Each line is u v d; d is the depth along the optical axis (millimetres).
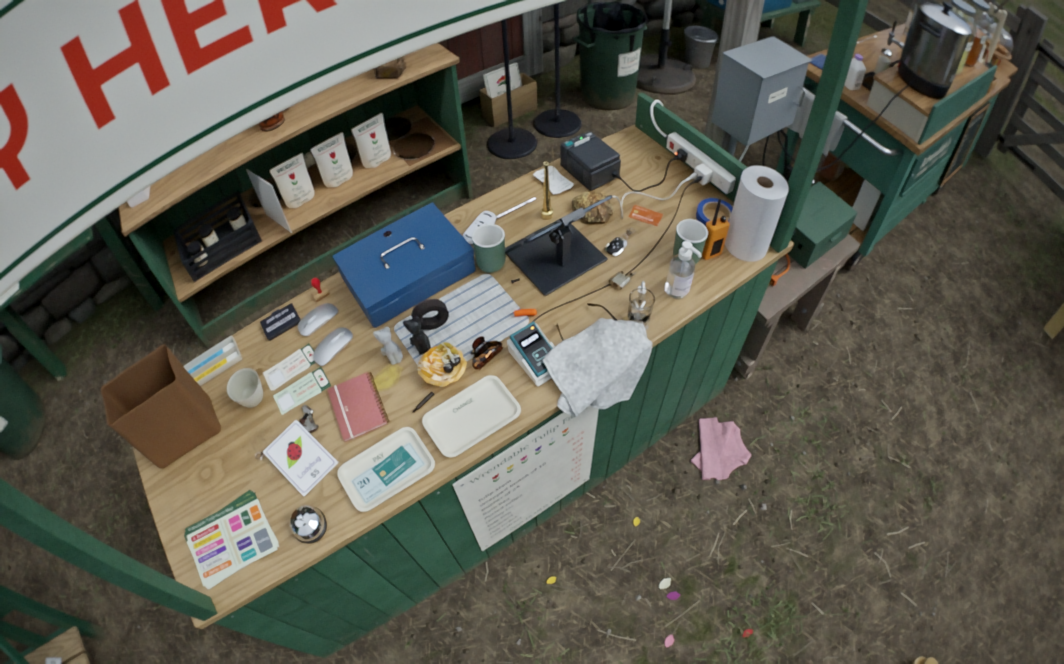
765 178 1421
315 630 1525
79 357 2546
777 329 2521
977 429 2188
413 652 1840
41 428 2280
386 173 2636
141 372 1179
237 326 2615
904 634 1747
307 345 1451
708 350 1823
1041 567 1780
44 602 1808
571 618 1903
